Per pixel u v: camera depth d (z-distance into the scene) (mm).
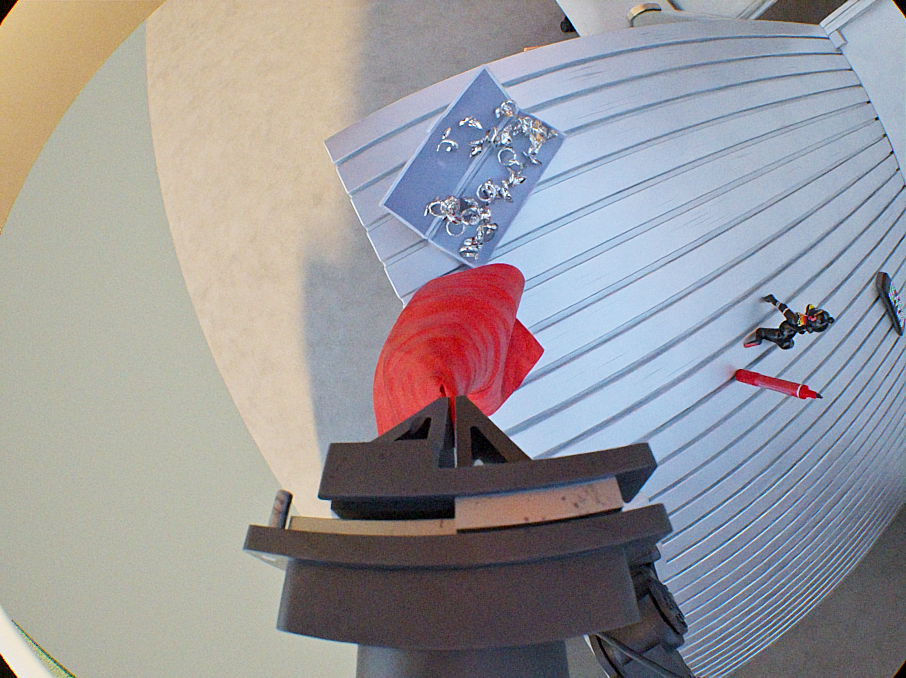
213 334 1320
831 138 318
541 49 334
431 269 366
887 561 343
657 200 346
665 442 371
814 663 307
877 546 421
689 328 358
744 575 388
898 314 305
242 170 1251
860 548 372
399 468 79
